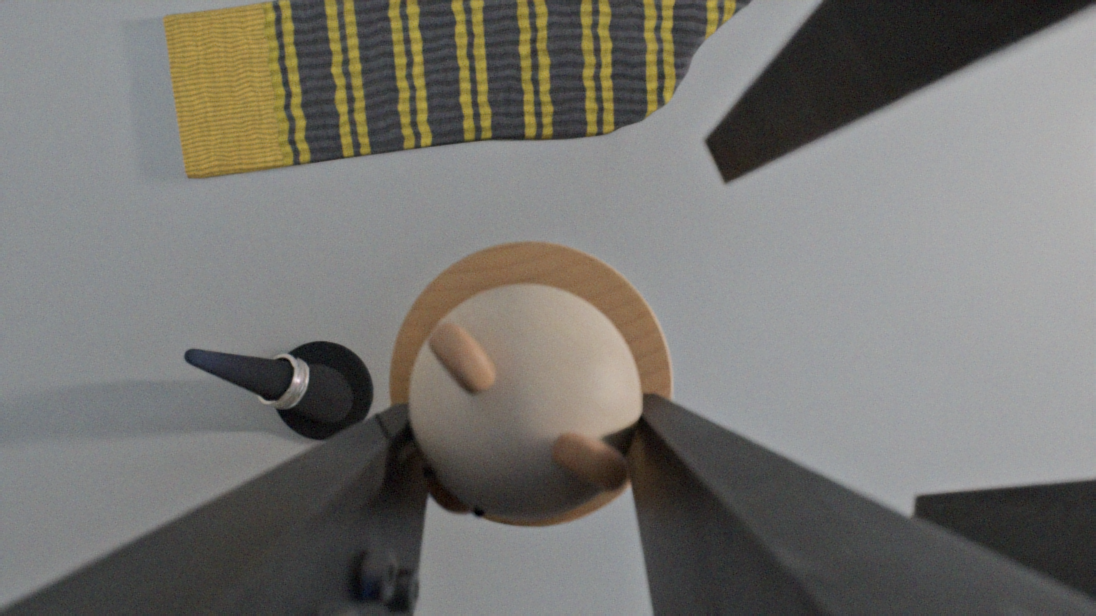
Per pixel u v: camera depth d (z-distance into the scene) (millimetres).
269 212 262
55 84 258
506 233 262
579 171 260
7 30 257
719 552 55
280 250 263
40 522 274
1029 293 263
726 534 53
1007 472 269
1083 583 55
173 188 262
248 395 268
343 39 253
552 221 262
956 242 261
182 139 256
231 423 269
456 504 93
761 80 55
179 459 271
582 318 90
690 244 262
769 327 265
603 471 76
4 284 265
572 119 255
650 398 108
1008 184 259
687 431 81
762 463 65
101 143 260
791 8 254
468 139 257
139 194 262
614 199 261
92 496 273
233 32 253
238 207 262
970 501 73
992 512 69
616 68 253
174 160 261
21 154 261
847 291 263
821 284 263
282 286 265
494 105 254
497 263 139
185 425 270
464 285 139
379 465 77
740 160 65
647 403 103
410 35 253
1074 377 266
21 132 260
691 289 264
